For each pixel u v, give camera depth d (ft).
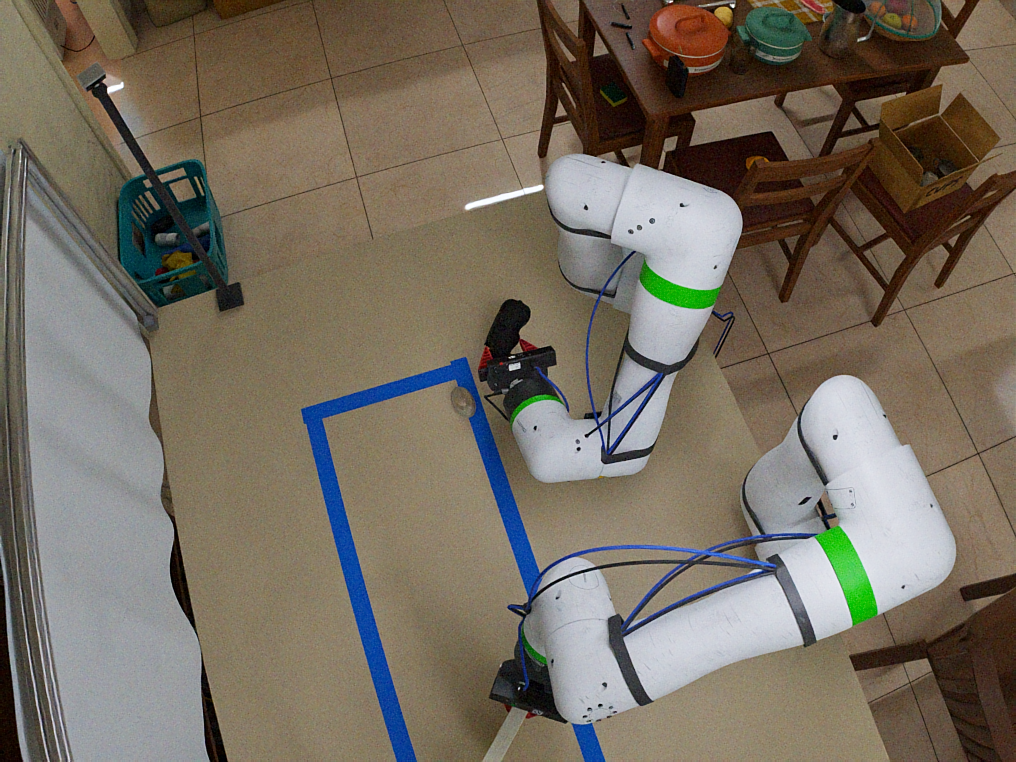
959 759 6.636
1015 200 9.556
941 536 2.690
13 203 3.600
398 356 5.446
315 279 5.733
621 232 3.537
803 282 9.015
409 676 4.534
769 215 7.559
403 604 4.723
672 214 3.415
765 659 4.513
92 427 4.189
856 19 6.800
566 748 4.333
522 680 3.719
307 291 5.691
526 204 5.975
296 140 10.123
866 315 8.812
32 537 2.915
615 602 4.700
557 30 7.066
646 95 7.048
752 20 7.018
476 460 5.113
